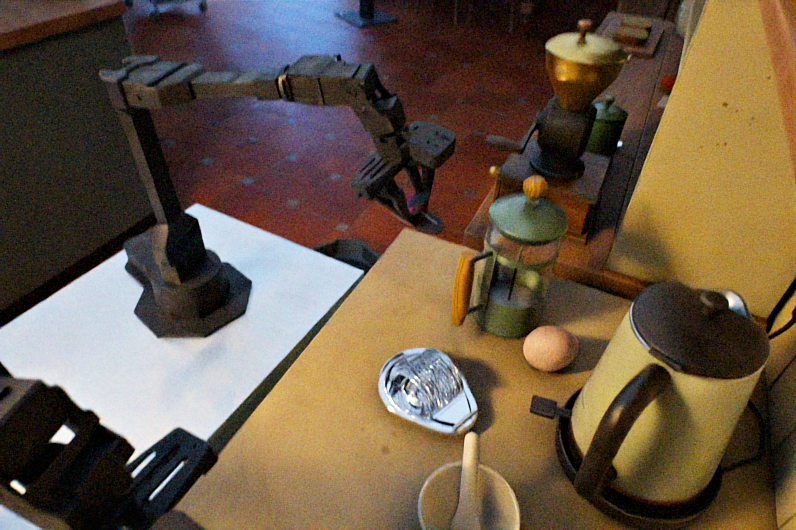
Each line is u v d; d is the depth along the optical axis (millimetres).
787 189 690
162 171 840
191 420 821
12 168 1694
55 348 913
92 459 309
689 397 455
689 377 446
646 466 513
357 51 4234
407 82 3798
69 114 1811
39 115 1720
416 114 3399
